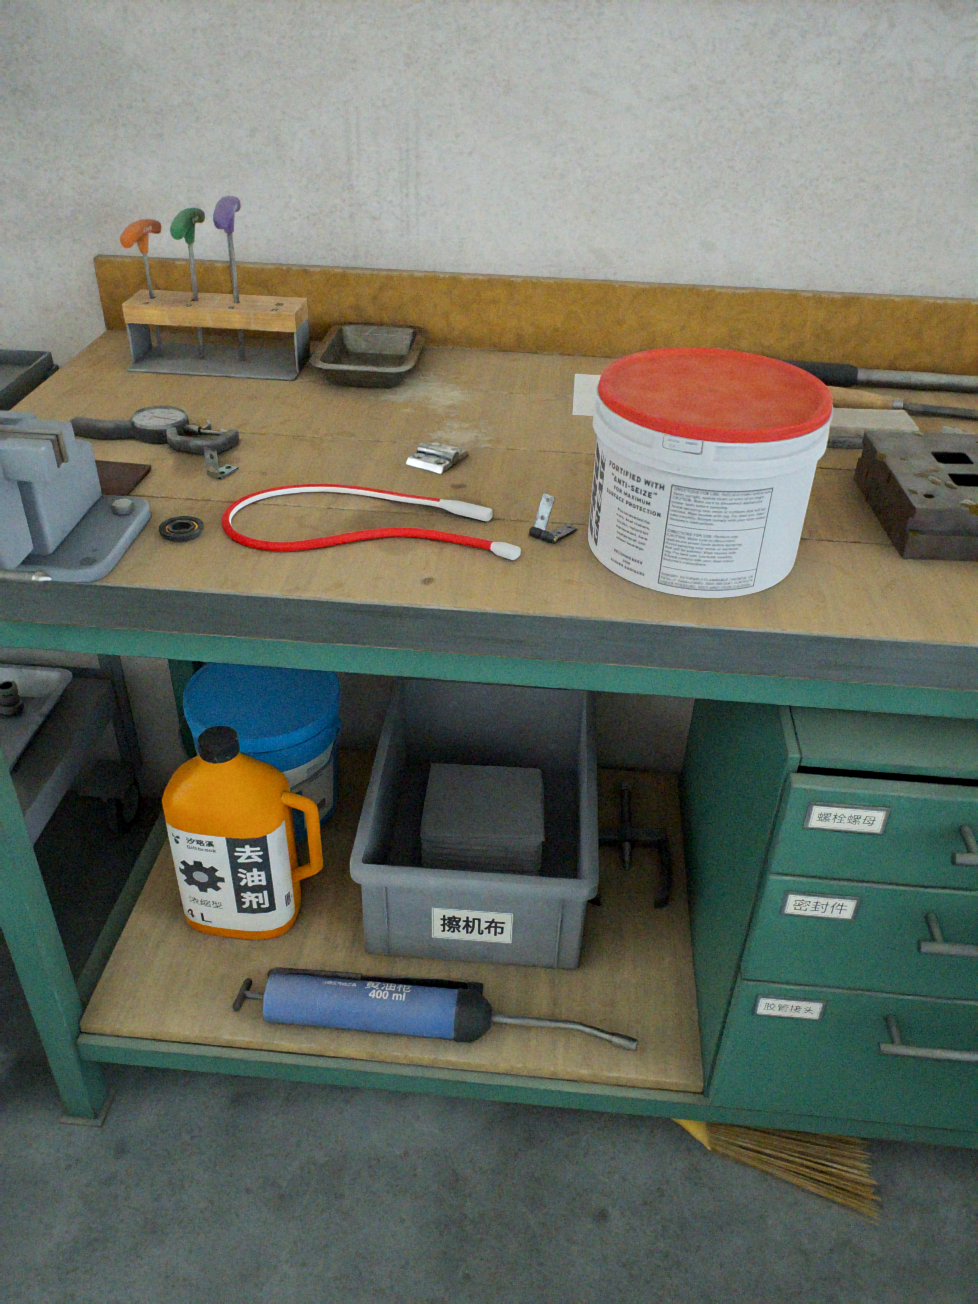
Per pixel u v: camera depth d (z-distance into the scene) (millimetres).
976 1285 1217
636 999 1316
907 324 1250
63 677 1571
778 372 877
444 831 1391
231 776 1253
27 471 767
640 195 1220
